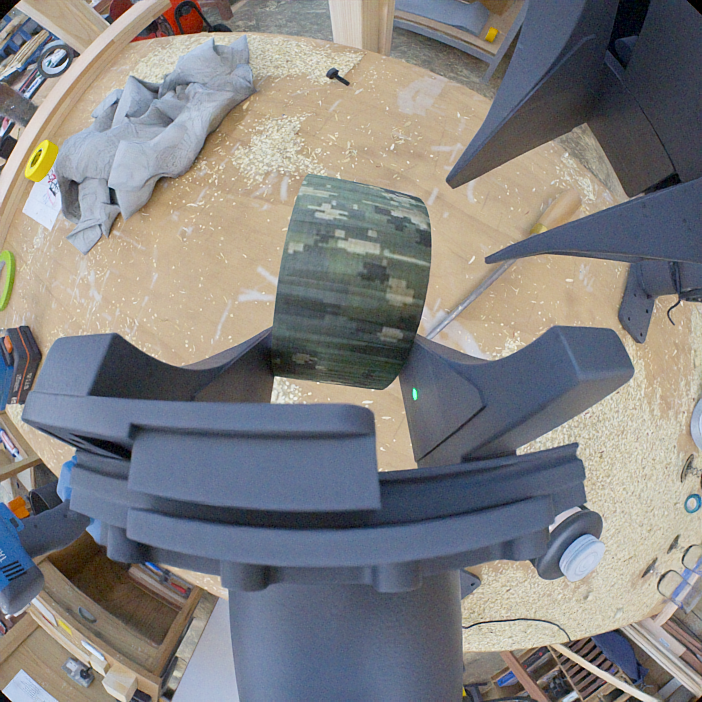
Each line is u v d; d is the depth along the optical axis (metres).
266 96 0.252
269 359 0.132
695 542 0.330
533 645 0.316
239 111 0.252
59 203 0.248
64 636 0.354
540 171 0.264
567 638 0.322
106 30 0.173
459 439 0.079
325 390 0.275
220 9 0.860
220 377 0.076
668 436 0.294
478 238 0.269
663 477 0.299
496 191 0.265
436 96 0.256
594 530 0.185
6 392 0.210
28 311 0.259
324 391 0.275
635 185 0.062
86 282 0.261
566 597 0.308
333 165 0.261
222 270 0.266
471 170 0.100
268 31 1.013
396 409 0.278
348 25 0.205
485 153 0.087
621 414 0.286
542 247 0.081
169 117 0.217
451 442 0.084
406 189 0.264
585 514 0.188
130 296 0.264
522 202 0.267
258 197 0.262
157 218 0.259
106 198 0.229
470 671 1.349
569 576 0.163
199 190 0.259
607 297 0.276
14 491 0.947
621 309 0.270
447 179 0.108
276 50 0.241
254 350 0.108
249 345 0.106
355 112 0.256
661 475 0.299
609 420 0.285
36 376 0.266
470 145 0.085
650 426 0.288
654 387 0.285
